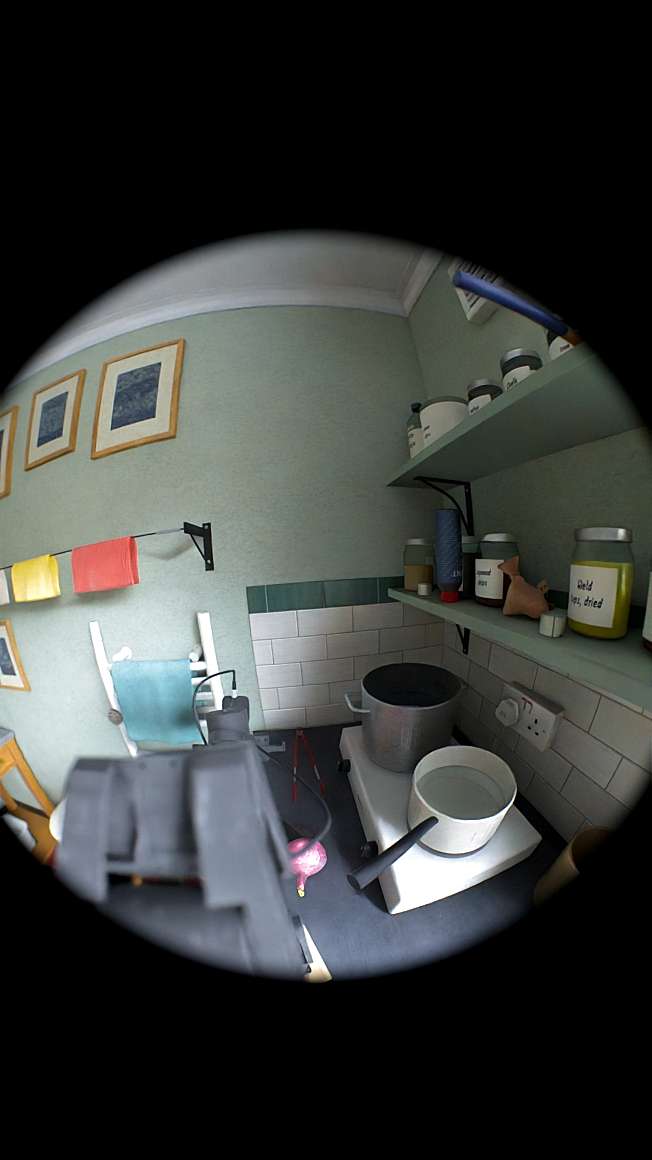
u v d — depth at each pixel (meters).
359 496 0.684
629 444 0.166
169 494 0.627
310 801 0.485
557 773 0.310
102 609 0.656
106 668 0.608
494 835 0.268
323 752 0.654
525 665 0.435
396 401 0.640
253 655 0.730
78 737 0.716
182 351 0.519
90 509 0.598
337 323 0.566
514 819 0.283
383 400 0.636
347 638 0.741
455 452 0.385
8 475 0.500
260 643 0.718
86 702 0.697
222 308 0.507
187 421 0.592
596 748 0.242
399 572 0.732
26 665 0.644
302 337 0.570
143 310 0.439
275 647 0.724
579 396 0.146
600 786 0.215
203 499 0.641
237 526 0.665
